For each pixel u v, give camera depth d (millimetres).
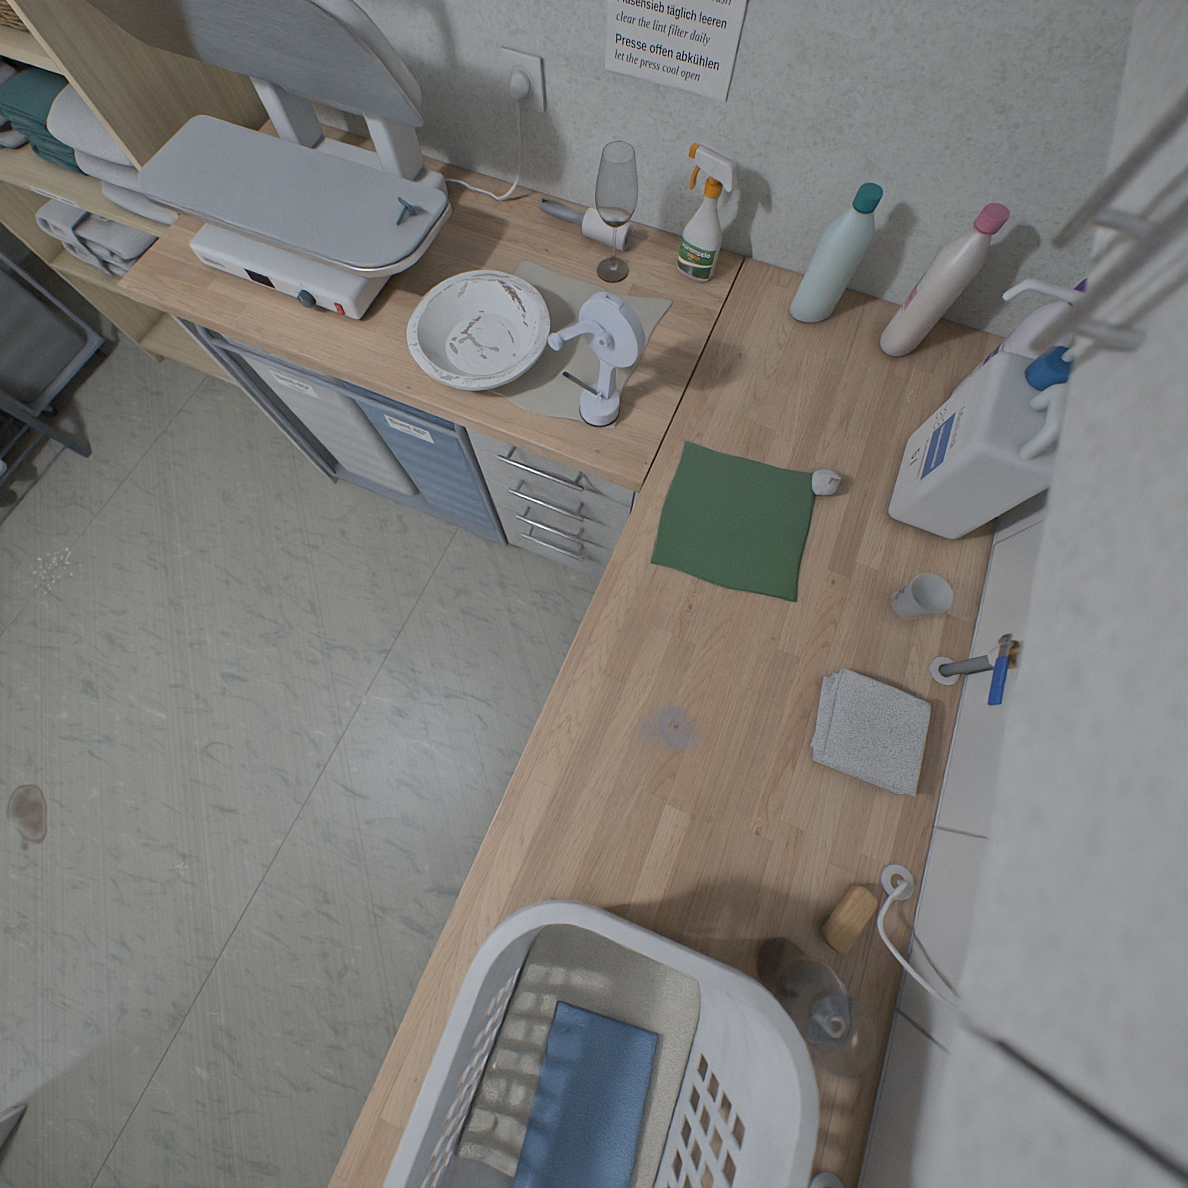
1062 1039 181
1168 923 165
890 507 900
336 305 1011
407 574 1851
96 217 1531
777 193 977
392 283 1084
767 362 1020
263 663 1753
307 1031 1437
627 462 951
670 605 867
